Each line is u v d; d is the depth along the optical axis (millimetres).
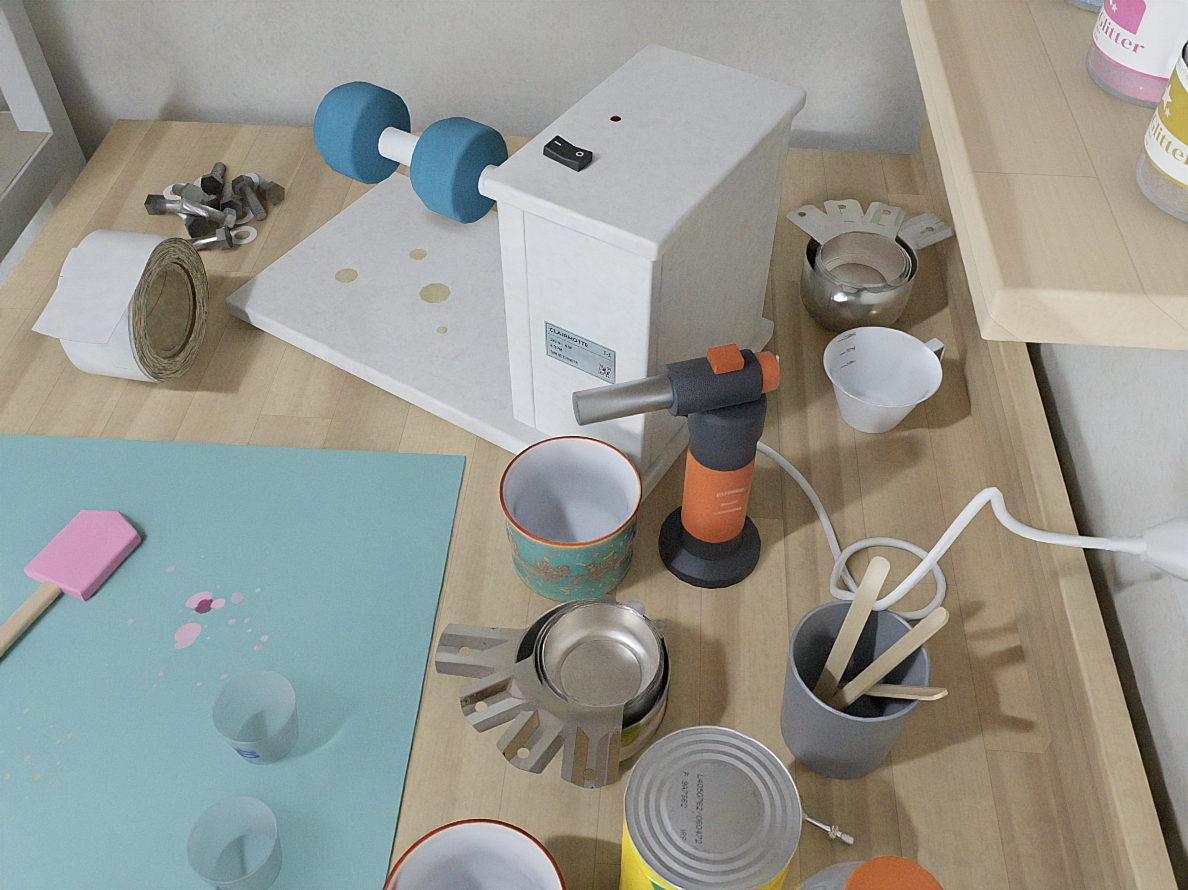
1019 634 634
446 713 603
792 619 644
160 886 537
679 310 623
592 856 549
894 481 716
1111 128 343
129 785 573
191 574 664
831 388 775
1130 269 296
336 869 543
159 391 773
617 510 667
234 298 808
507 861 506
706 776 471
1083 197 318
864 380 766
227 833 555
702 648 631
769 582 662
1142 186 322
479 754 586
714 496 613
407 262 837
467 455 732
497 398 737
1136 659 566
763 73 975
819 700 524
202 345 806
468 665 562
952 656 627
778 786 468
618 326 605
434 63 994
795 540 683
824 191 937
